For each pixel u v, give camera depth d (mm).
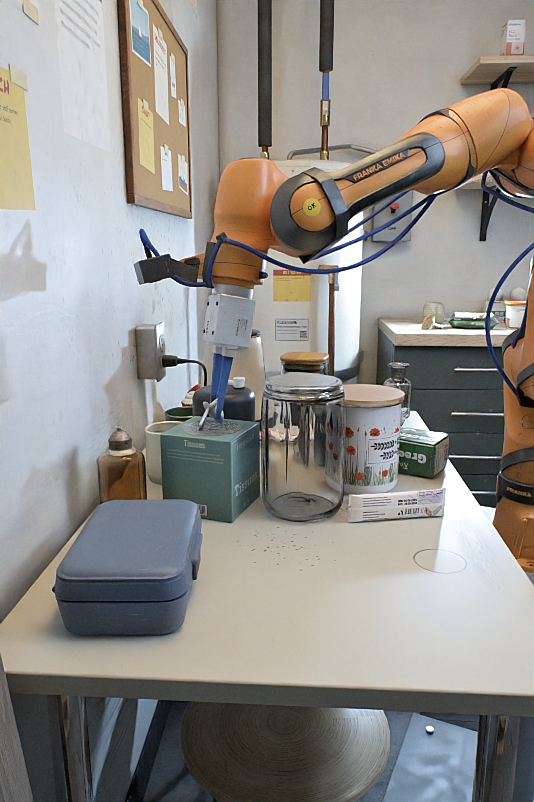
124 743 1214
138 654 629
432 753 1441
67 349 899
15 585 746
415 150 859
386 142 2357
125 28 1115
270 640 651
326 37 2029
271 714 959
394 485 1045
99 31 1016
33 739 802
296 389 884
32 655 629
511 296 2365
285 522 933
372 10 2260
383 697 582
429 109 2321
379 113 2336
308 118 2357
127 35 1120
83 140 950
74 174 918
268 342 2067
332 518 946
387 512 930
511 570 791
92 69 986
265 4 2020
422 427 1429
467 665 611
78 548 691
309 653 630
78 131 929
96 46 1003
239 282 929
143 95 1248
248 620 687
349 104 2336
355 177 841
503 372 1041
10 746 573
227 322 923
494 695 574
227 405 1062
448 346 2046
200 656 626
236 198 905
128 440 895
